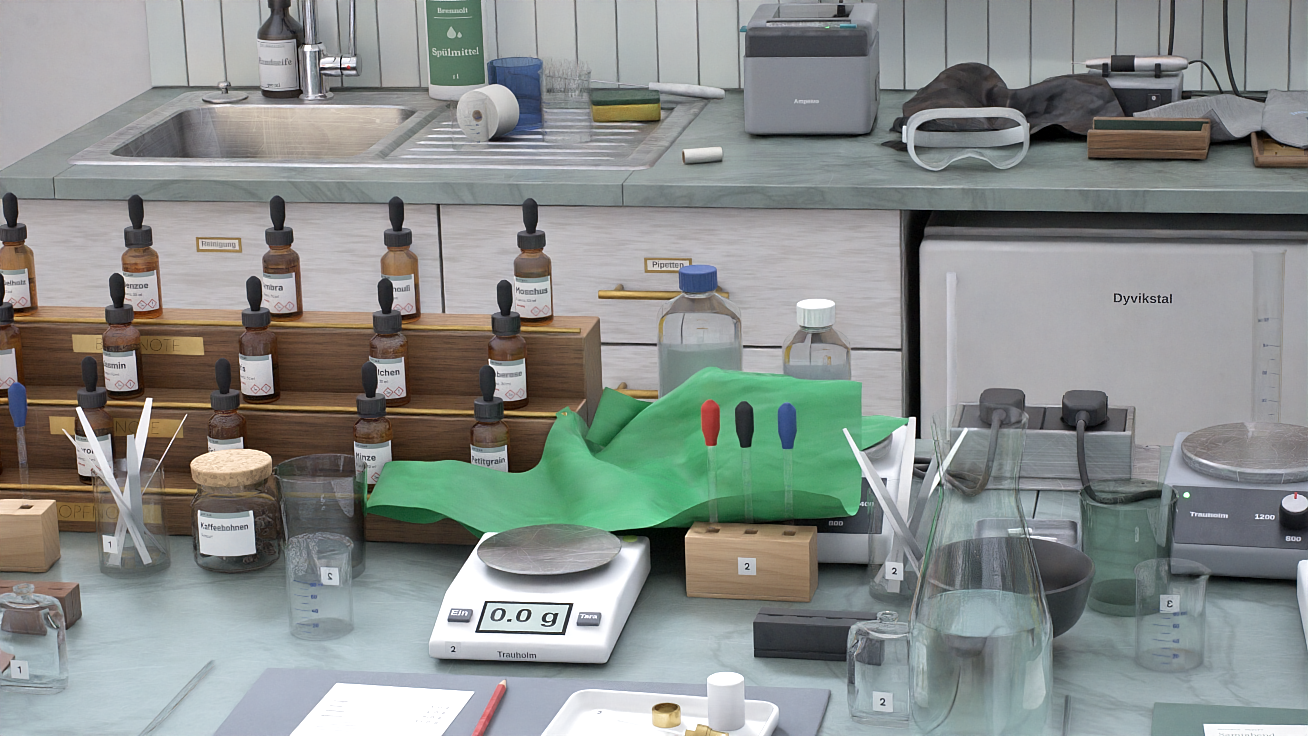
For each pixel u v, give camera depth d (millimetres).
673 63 4393
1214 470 2411
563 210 3865
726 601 2347
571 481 2460
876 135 4048
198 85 4537
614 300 3886
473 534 2487
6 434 2615
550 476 2486
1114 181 3733
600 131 4151
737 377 2475
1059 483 2591
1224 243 3738
